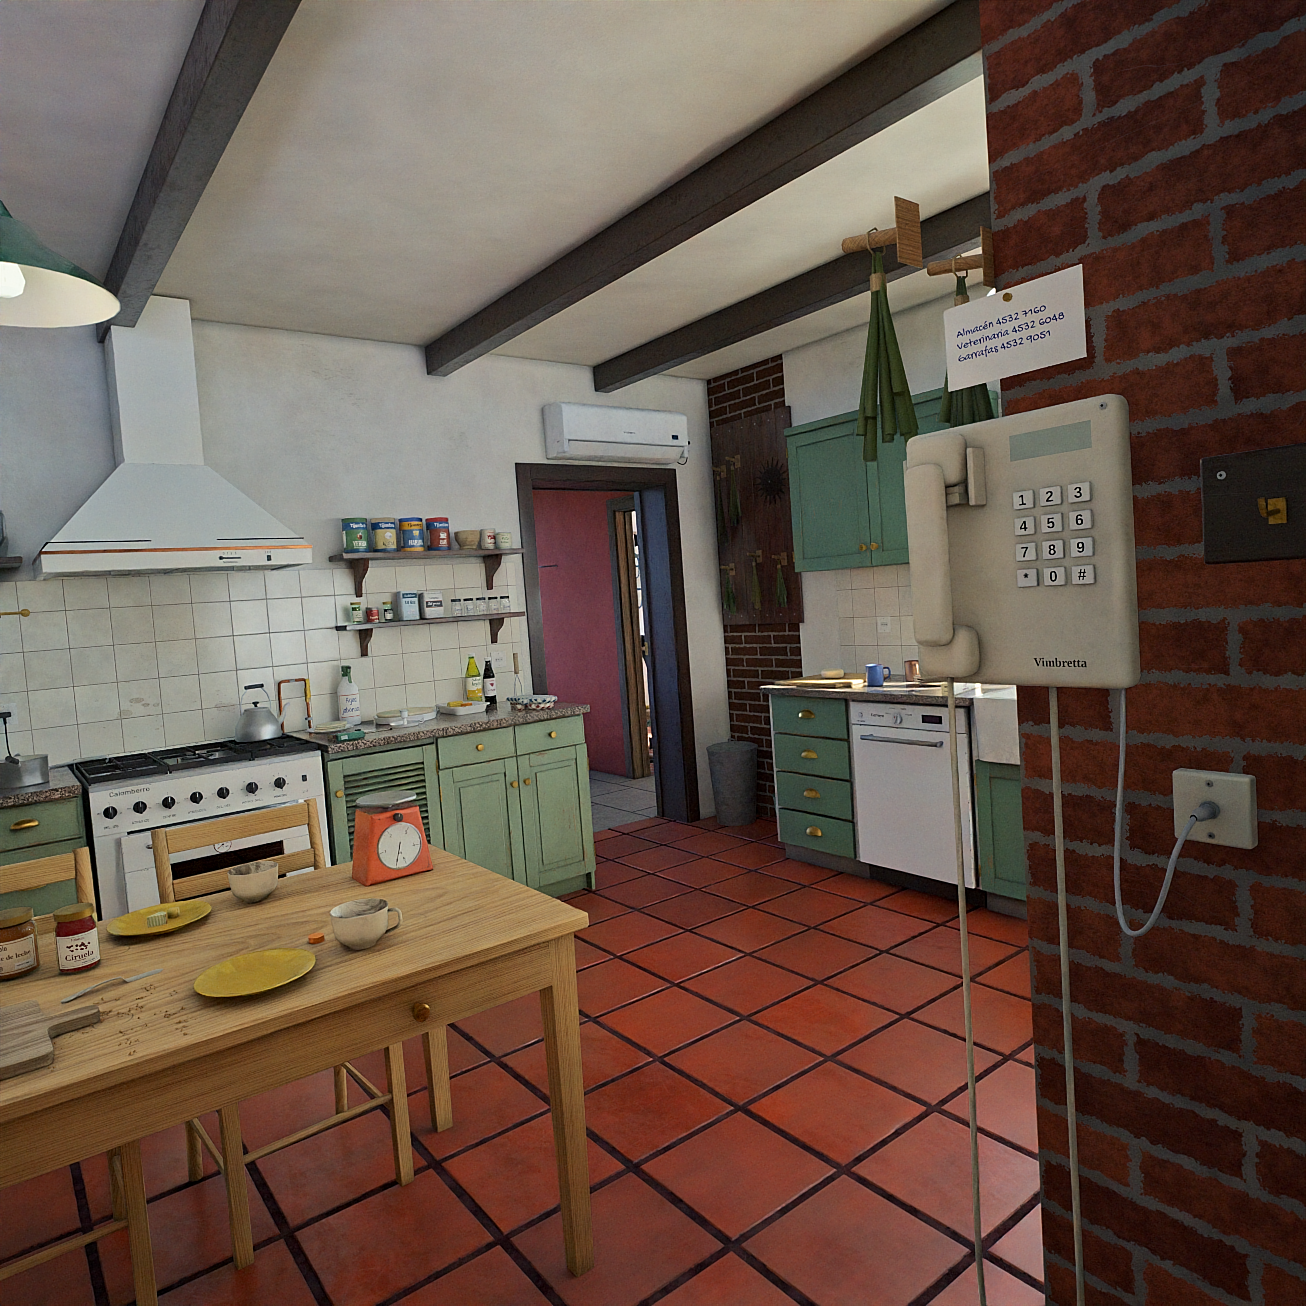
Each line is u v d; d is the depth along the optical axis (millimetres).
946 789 3684
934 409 3882
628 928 3750
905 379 1044
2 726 3342
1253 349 892
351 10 1909
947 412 1167
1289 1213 933
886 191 2999
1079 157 1010
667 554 5328
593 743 7259
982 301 796
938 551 770
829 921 3676
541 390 4792
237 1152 1912
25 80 2061
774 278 3773
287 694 3975
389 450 4277
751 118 2471
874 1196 2005
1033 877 1134
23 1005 1488
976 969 3122
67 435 3480
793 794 4392
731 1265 1830
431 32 2003
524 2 1925
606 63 2168
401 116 2335
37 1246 2033
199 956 1712
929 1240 1858
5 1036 1375
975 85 2381
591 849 4265
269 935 1801
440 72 2155
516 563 4696
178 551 3255
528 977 1750
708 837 5055
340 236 3045
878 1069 2528
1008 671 778
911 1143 2184
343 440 4142
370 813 2108
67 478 3480
